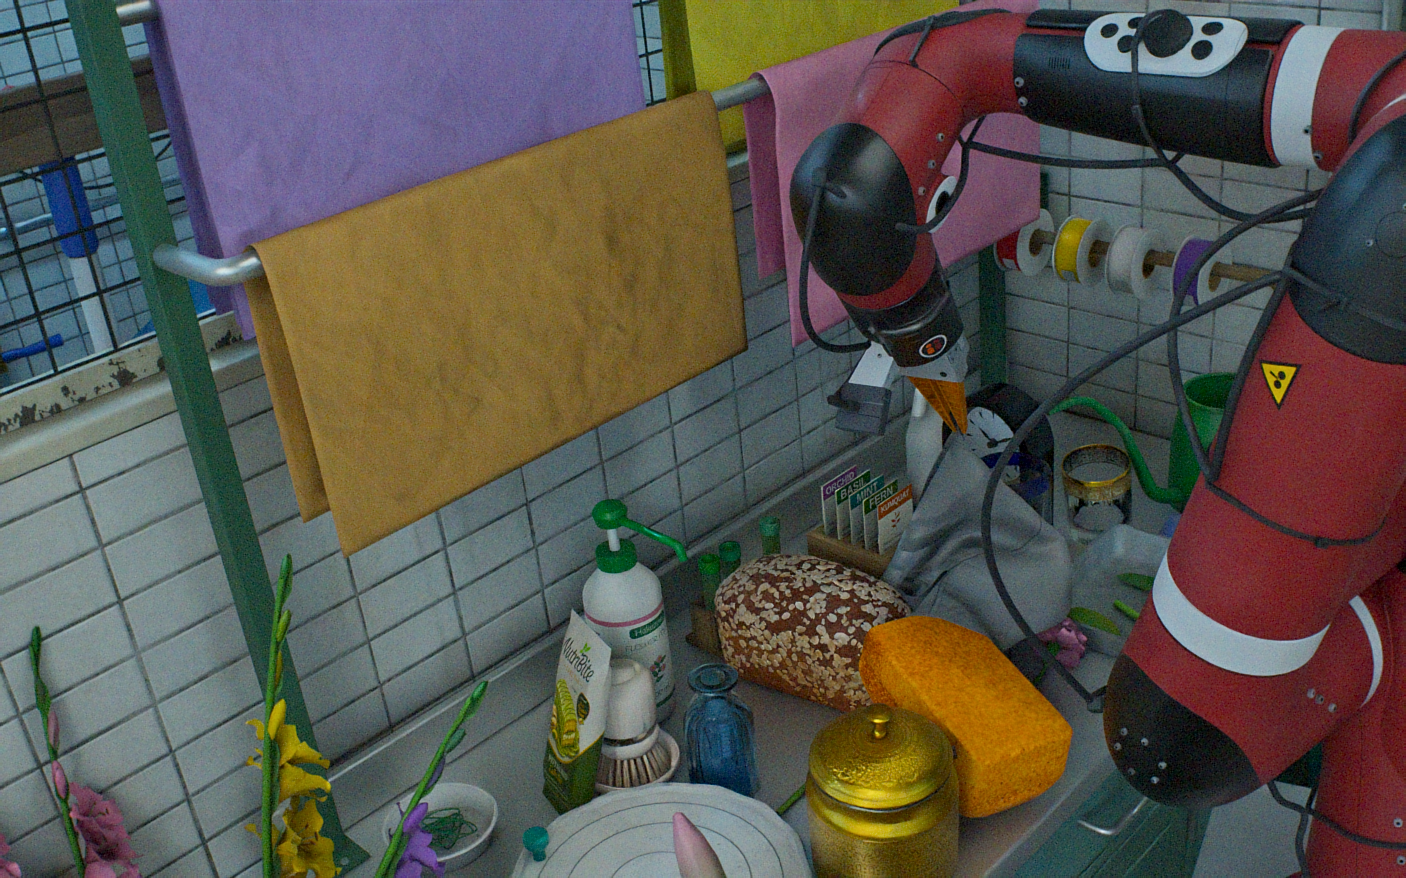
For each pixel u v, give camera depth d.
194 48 0.952
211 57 0.963
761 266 1.350
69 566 1.055
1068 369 1.861
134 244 0.979
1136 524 1.597
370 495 1.031
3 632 1.029
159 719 1.144
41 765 1.077
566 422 1.156
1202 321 1.693
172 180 2.418
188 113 0.961
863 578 1.354
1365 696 0.975
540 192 1.087
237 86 0.982
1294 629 0.814
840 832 1.062
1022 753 1.137
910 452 1.648
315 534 1.212
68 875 1.116
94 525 1.062
